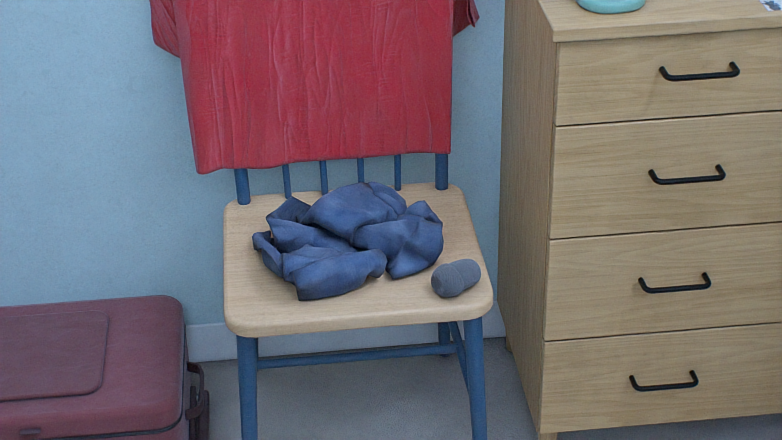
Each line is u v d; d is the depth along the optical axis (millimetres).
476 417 2367
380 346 2851
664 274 2280
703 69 2077
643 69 2065
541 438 2509
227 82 2378
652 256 2257
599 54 2043
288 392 2734
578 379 2385
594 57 2045
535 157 2273
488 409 2676
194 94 2374
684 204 2208
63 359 2494
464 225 2408
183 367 2563
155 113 2512
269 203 2486
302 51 2378
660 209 2208
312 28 2363
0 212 2590
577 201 2182
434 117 2447
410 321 2202
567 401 2409
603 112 2098
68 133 2515
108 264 2679
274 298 2232
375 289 2247
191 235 2663
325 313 2194
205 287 2733
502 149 2601
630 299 2301
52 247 2644
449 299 2219
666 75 2042
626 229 2222
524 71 2314
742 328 2362
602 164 2149
